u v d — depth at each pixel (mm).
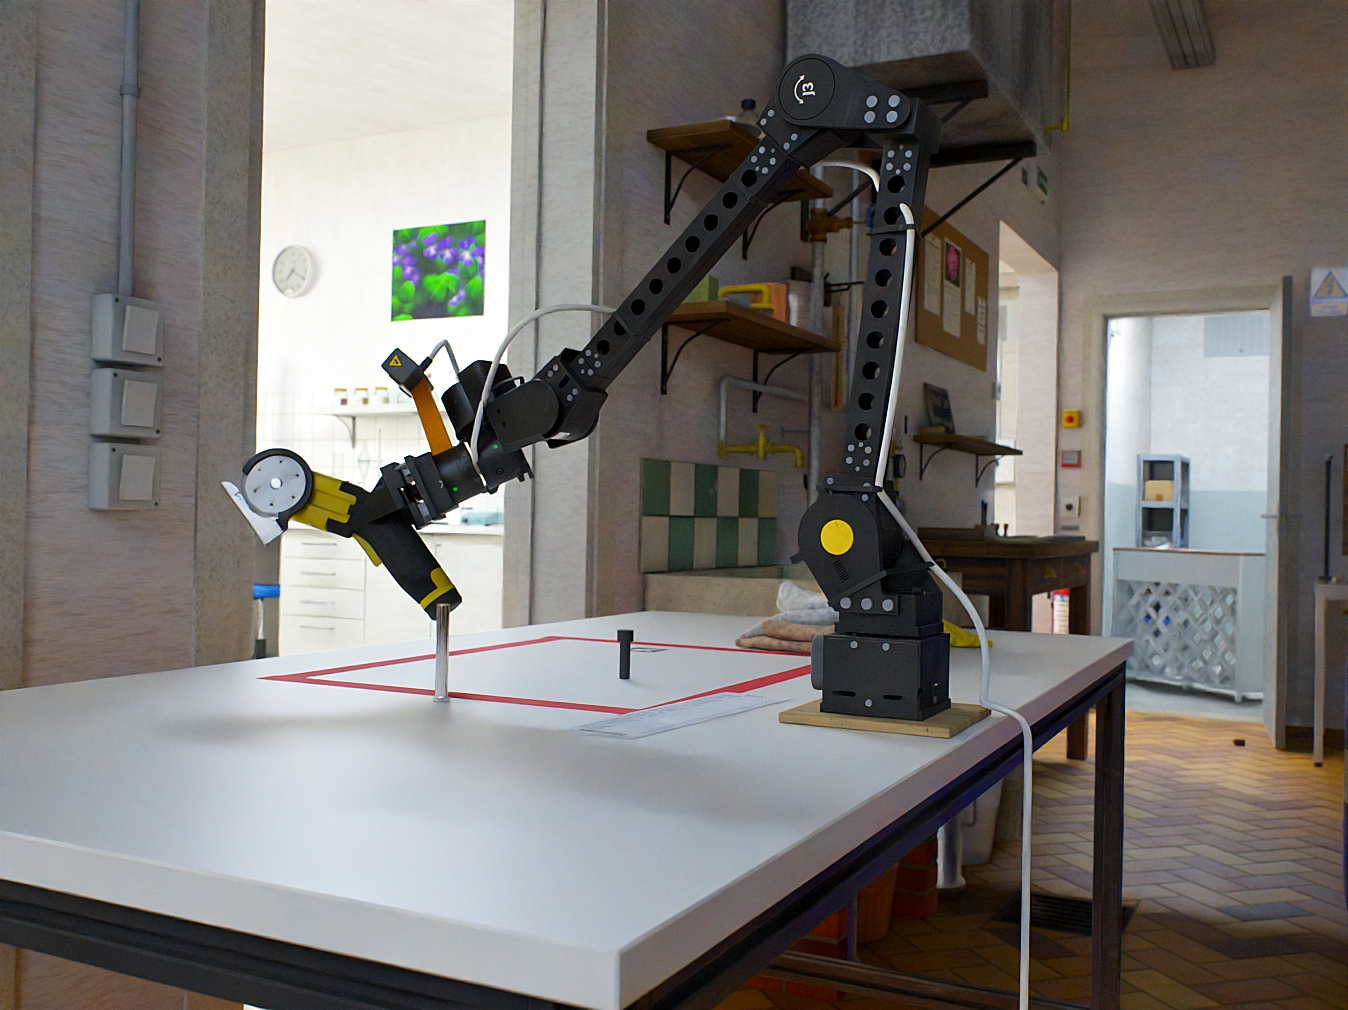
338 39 5530
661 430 2846
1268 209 6356
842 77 1106
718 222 1226
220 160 1711
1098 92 6743
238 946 614
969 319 5137
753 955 660
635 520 2747
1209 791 4669
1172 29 6034
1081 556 5110
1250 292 6383
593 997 515
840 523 1100
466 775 846
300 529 6356
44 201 1487
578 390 1249
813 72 1119
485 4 5117
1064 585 4806
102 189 1556
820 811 762
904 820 903
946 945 2913
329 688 1245
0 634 1439
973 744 1042
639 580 2766
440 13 5219
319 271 7121
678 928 559
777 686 1325
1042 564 4438
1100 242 6726
